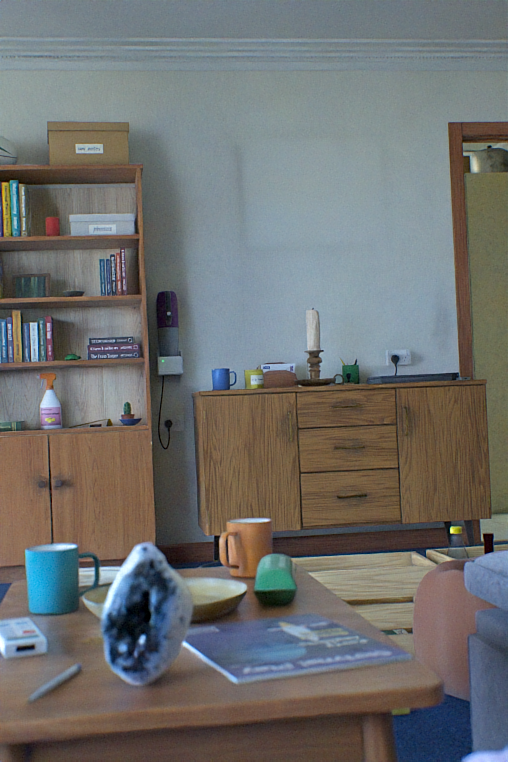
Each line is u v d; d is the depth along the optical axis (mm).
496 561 1840
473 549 3244
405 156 5152
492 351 6449
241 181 5038
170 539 4957
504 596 1724
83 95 4944
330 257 5090
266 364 4935
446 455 4685
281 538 5017
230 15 4597
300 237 5072
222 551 1782
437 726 2318
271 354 5041
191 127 5011
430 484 4672
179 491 4967
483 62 5206
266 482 4572
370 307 5112
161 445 4960
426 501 4668
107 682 1148
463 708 2443
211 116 5025
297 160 5078
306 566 3170
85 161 4657
